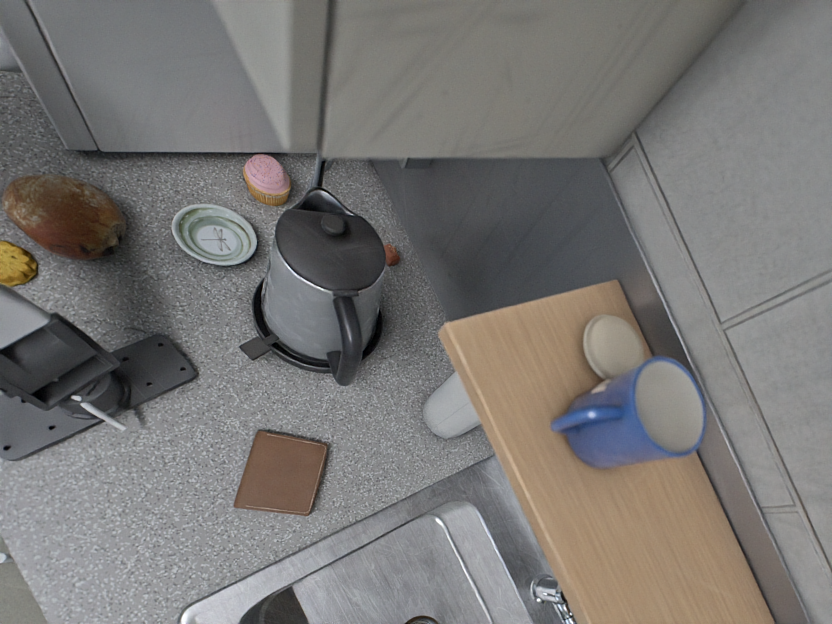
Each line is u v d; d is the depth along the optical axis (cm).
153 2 44.4
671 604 40.9
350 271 50.0
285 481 59.2
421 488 70.8
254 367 61.7
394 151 28.8
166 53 49.1
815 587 44.1
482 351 35.7
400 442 70.6
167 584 51.9
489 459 78.1
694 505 45.6
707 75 33.8
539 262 55.3
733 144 34.3
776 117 31.6
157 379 54.7
